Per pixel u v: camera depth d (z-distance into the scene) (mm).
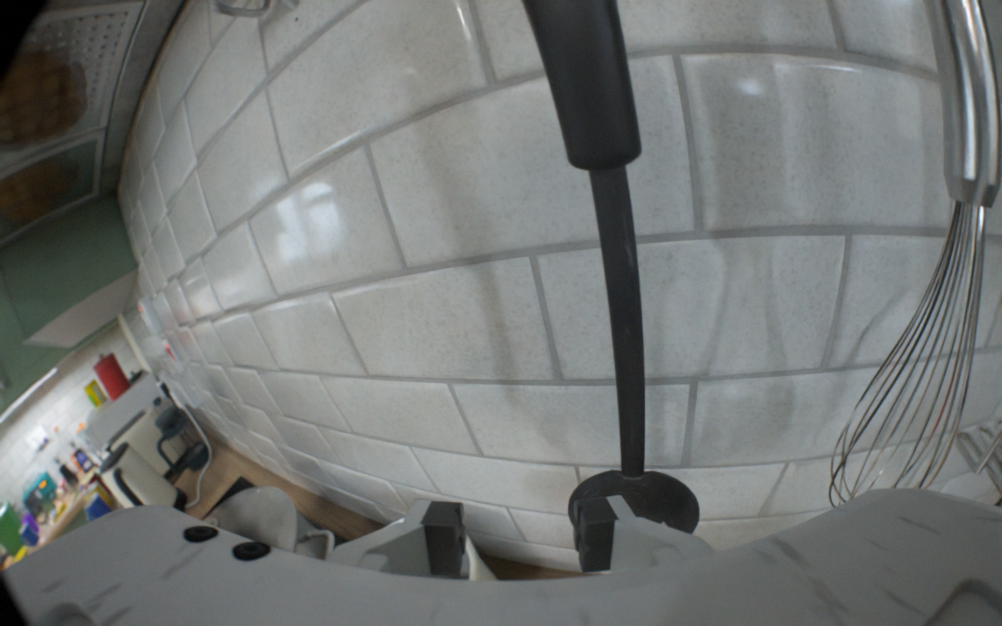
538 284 159
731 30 77
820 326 122
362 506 425
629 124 61
